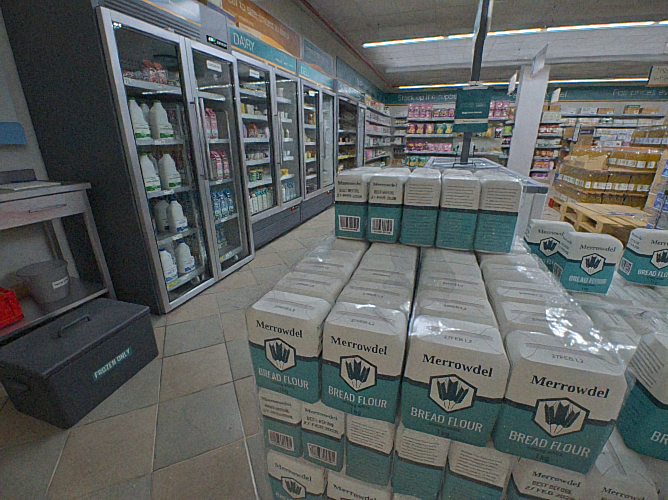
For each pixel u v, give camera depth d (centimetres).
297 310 41.0
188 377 147.3
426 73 956.8
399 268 53.6
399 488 44.3
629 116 945.6
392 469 46.9
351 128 598.0
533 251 85.7
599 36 581.6
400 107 1178.8
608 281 71.9
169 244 231.4
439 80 1067.6
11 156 174.1
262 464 107.1
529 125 782.8
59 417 115.8
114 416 125.5
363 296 44.8
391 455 43.8
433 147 671.8
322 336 41.6
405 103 1166.6
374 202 63.4
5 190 143.5
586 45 641.5
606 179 404.7
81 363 121.3
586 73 907.0
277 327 40.4
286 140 358.5
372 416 40.3
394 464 43.9
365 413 40.3
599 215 345.1
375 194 62.8
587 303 72.9
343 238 70.4
